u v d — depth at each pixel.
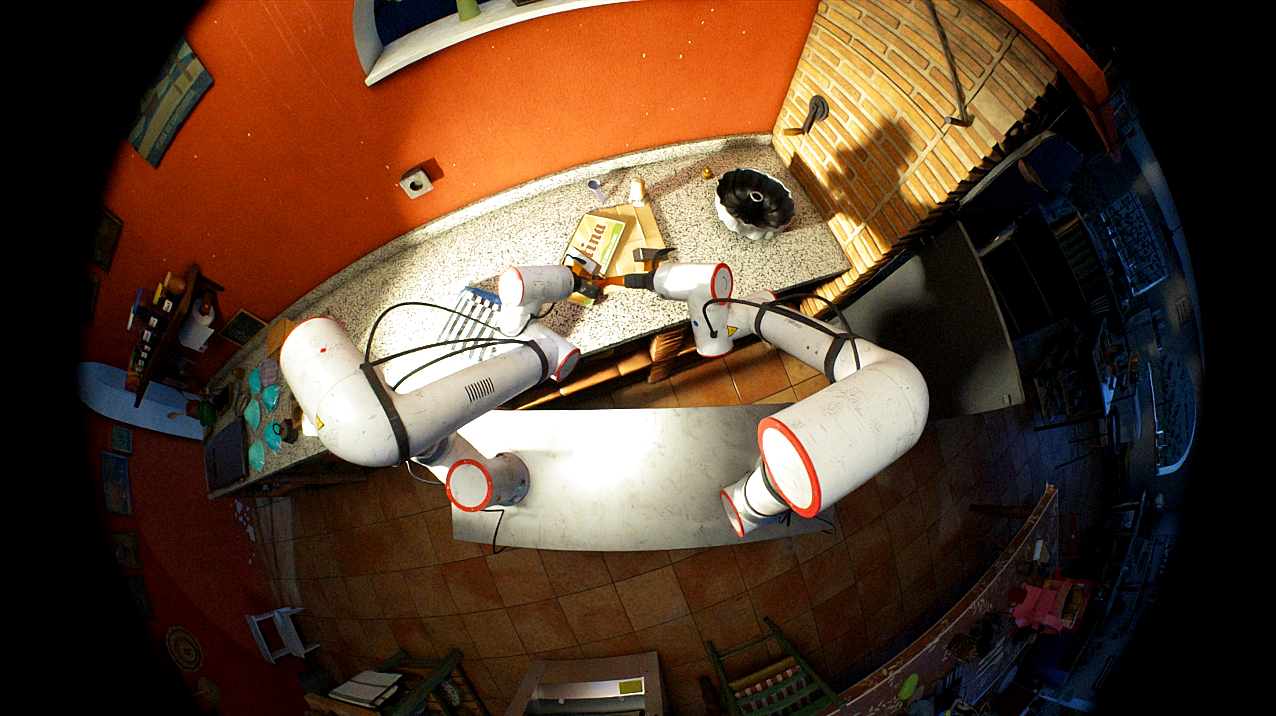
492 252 0.962
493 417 0.882
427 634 1.401
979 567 1.461
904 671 0.741
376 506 1.592
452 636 1.413
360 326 0.902
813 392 1.799
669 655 1.434
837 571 1.542
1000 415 1.756
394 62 0.410
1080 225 1.495
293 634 1.049
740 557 1.580
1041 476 1.602
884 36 0.416
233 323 0.695
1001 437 1.711
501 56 0.535
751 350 1.855
